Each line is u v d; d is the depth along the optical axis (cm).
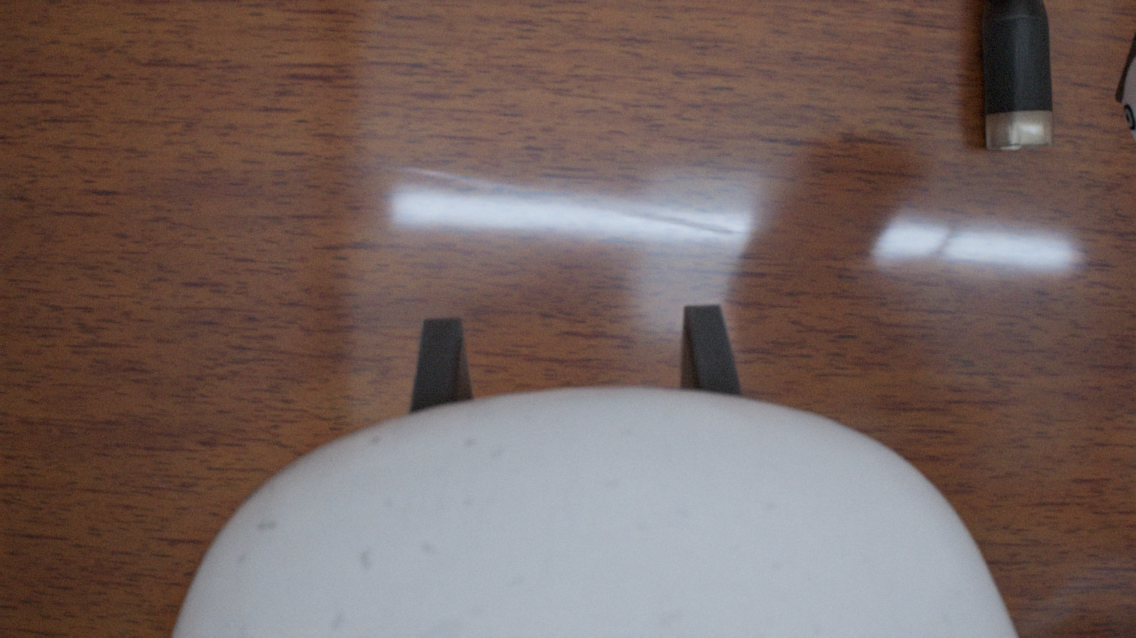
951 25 34.6
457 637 5.5
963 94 34.9
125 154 34.4
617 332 35.6
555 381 35.8
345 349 35.4
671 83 34.6
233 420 35.6
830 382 36.0
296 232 34.9
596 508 6.1
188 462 35.8
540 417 7.0
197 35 34.0
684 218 35.2
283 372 35.5
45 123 34.2
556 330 35.5
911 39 34.6
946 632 6.0
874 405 36.1
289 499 7.0
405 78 34.4
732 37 34.5
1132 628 37.5
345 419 35.7
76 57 33.9
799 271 35.5
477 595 5.7
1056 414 36.4
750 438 6.9
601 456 6.5
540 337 35.6
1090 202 35.4
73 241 34.7
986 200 35.4
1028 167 35.2
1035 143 32.6
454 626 5.5
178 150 34.5
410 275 35.2
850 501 6.6
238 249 34.9
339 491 6.7
